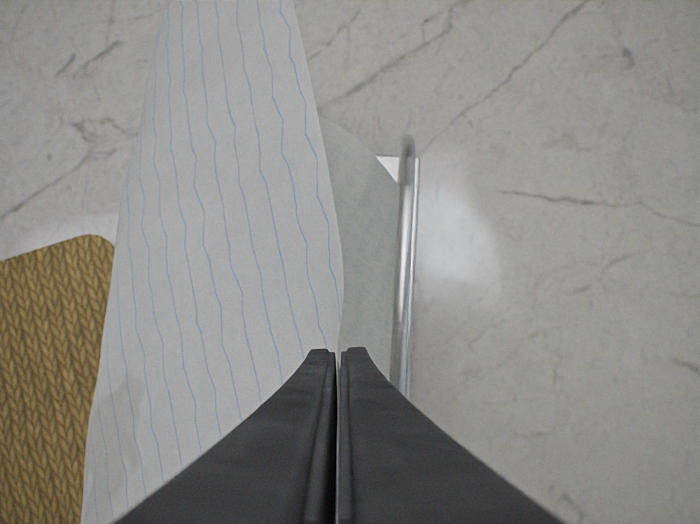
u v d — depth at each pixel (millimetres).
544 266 271
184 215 166
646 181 278
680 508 246
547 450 253
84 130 293
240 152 158
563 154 283
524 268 271
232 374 141
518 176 281
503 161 283
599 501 247
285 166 145
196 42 189
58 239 281
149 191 179
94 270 274
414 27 300
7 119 296
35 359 265
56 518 250
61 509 251
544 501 248
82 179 287
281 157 147
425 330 266
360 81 294
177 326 157
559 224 275
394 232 221
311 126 143
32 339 267
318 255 126
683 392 256
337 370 115
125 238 182
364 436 55
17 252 280
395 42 299
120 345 170
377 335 206
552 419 255
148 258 171
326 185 131
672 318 264
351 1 305
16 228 282
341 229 202
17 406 261
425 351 264
